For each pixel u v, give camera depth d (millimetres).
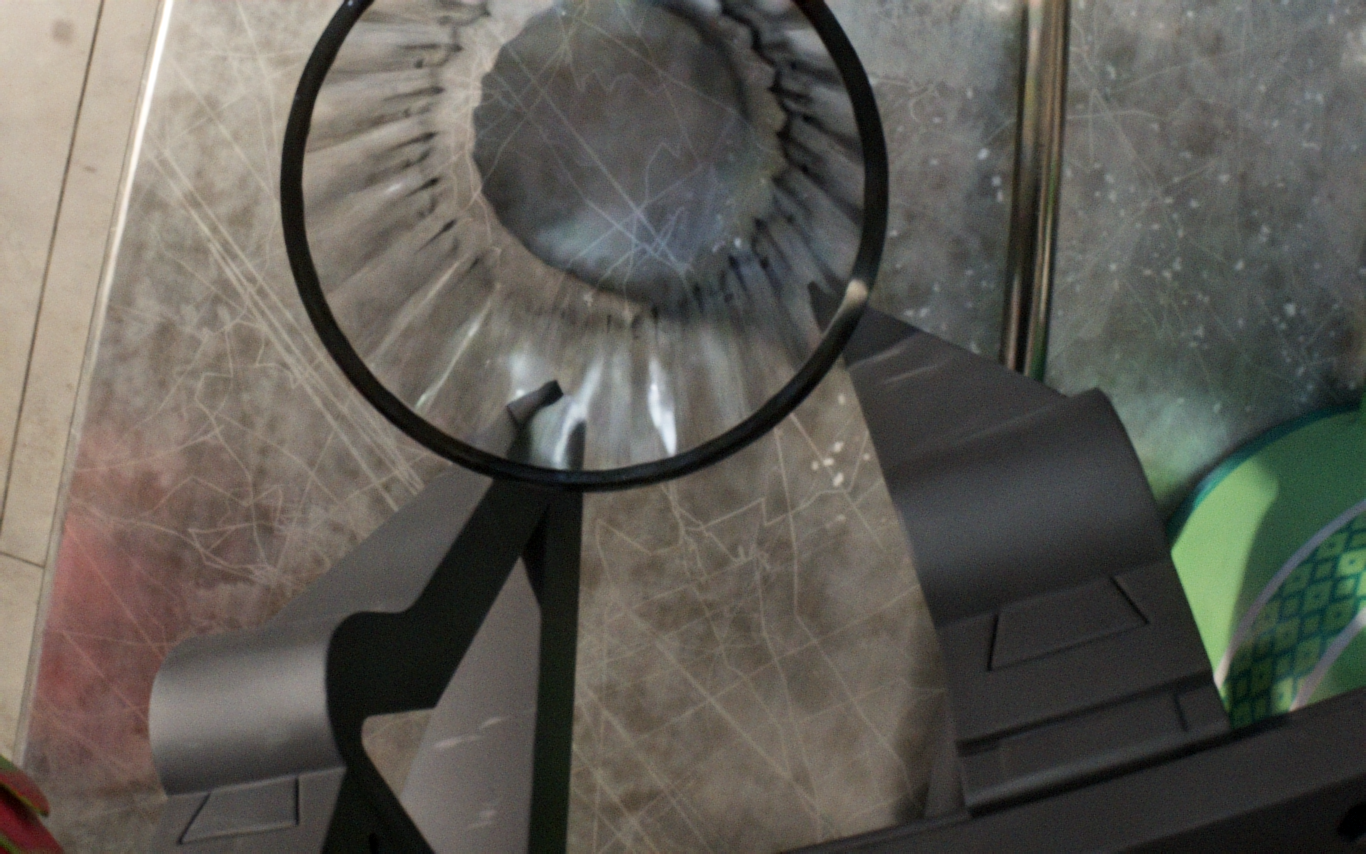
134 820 278
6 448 1241
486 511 162
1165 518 247
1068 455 107
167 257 269
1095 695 94
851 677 256
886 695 256
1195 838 82
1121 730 91
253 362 268
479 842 150
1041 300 229
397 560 154
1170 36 242
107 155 1210
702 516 258
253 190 266
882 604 255
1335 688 175
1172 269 244
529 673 162
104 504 274
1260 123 240
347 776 123
